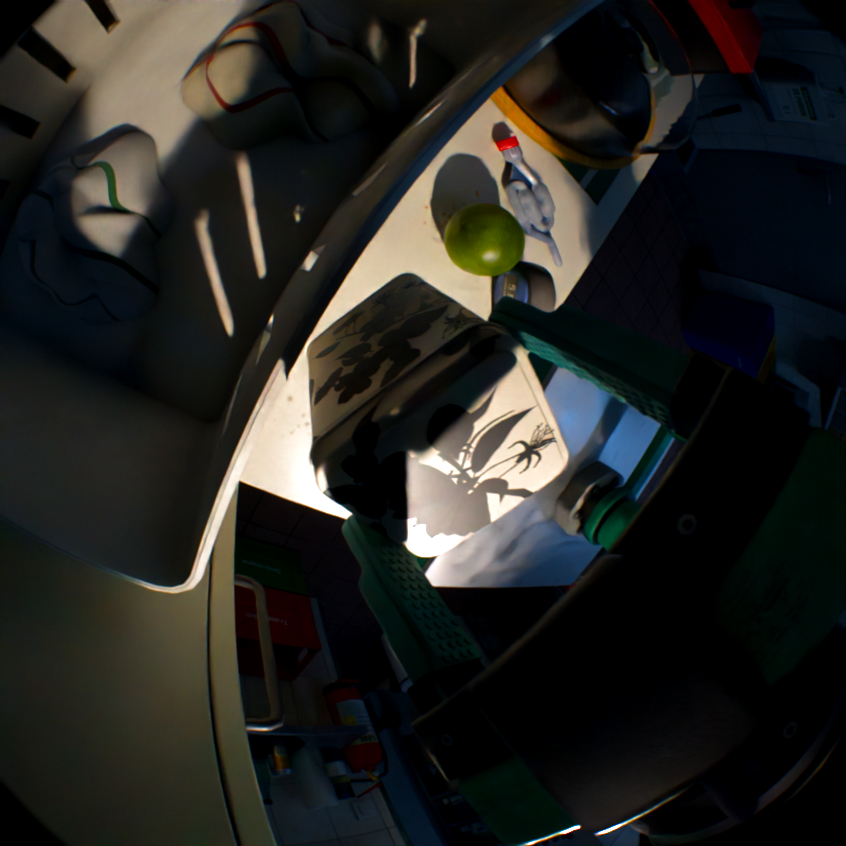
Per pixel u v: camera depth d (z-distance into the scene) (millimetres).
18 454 102
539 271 303
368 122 220
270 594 1161
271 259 253
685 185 1267
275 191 228
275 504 1364
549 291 304
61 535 99
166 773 70
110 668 100
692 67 229
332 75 164
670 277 1741
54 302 172
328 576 1654
